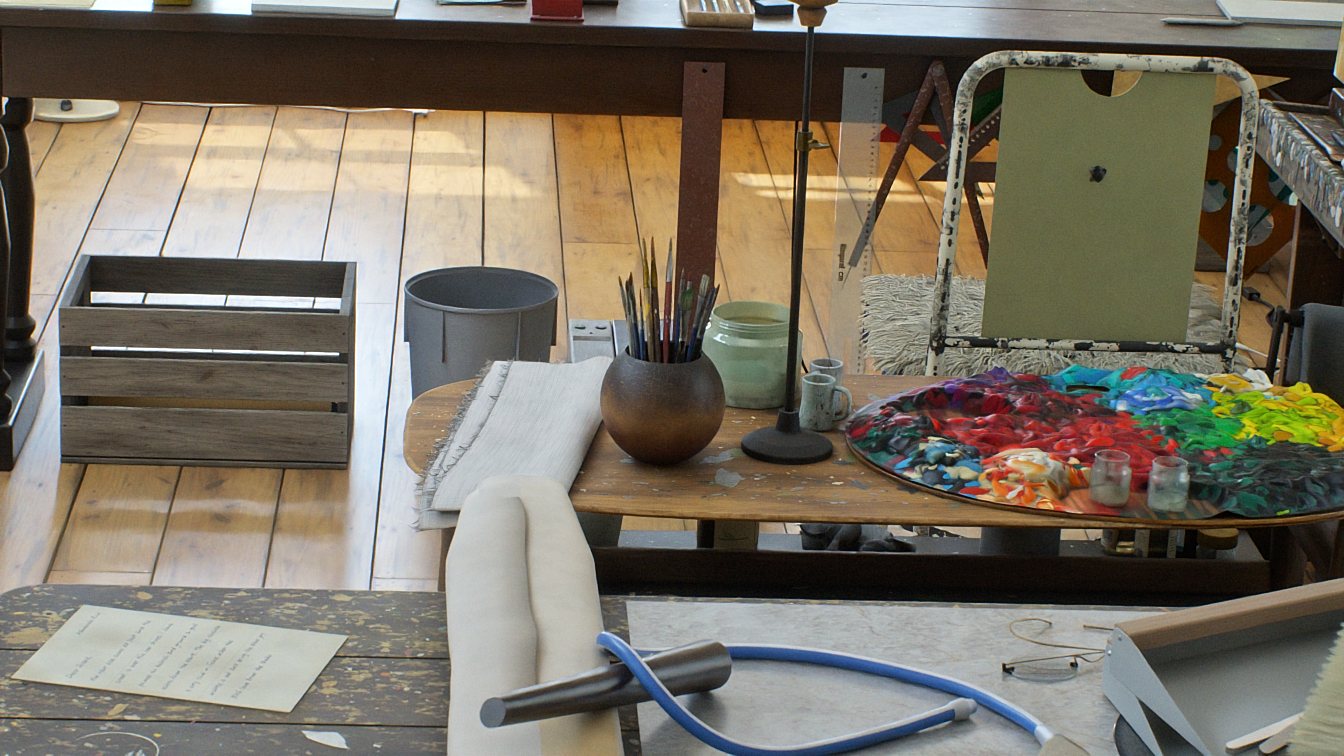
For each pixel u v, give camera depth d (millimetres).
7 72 4837
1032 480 3449
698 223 4950
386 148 7038
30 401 5195
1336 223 4276
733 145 7198
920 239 6528
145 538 4771
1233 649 2417
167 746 2277
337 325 5015
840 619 2553
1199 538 3854
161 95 4860
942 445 3516
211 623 2490
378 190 6702
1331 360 4471
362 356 5641
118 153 6897
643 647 2482
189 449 5064
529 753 2202
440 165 6919
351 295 5112
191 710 2338
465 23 4831
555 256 6291
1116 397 3720
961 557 3797
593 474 3477
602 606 2561
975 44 4881
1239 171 4101
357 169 6857
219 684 2381
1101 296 4165
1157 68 4038
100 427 5046
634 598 2580
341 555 4742
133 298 5908
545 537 2589
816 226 6586
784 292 6127
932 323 4164
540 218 6549
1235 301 4166
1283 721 2308
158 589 2553
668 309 3536
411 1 4949
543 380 3753
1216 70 4043
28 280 5262
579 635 2403
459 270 5218
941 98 4903
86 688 2366
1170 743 2348
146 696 2357
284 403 5172
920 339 4334
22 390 5150
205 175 6756
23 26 4797
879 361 4282
